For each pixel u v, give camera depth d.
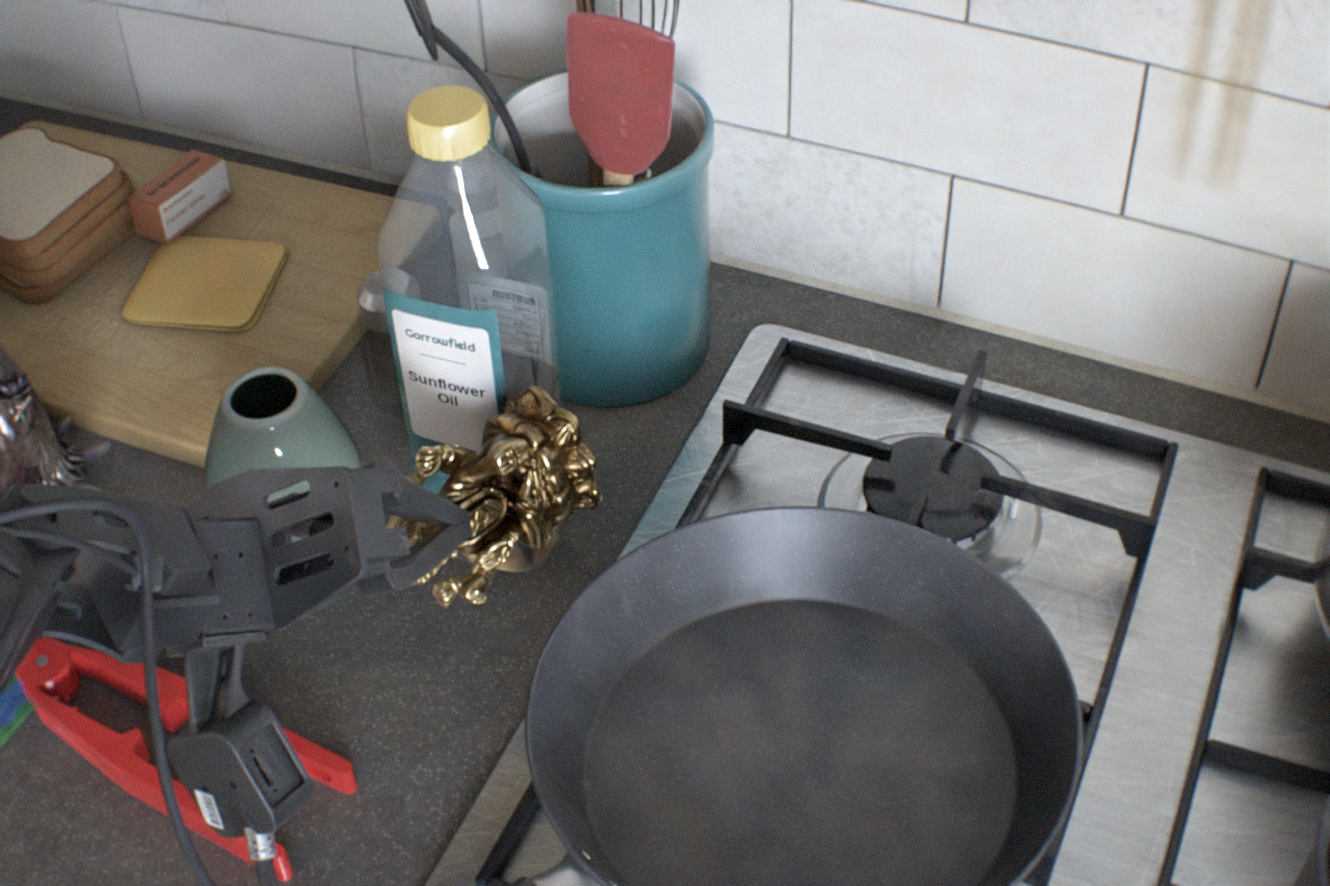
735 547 0.799
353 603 0.885
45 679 0.822
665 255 0.915
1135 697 0.810
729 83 0.981
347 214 1.100
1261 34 0.811
